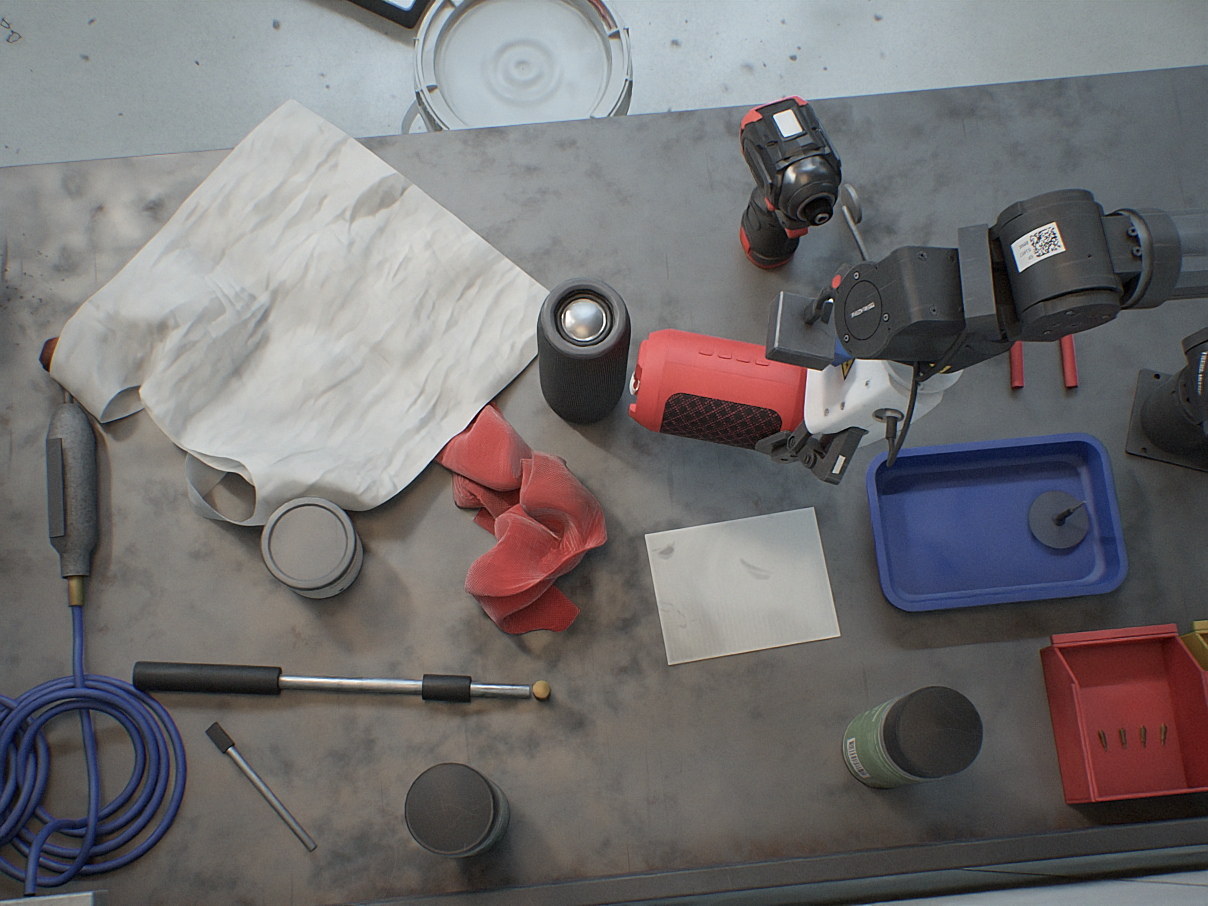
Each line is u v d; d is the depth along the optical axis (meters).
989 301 0.875
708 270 1.387
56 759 1.282
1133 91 1.433
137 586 1.315
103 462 1.339
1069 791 1.273
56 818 1.272
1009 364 1.371
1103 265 0.859
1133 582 1.329
